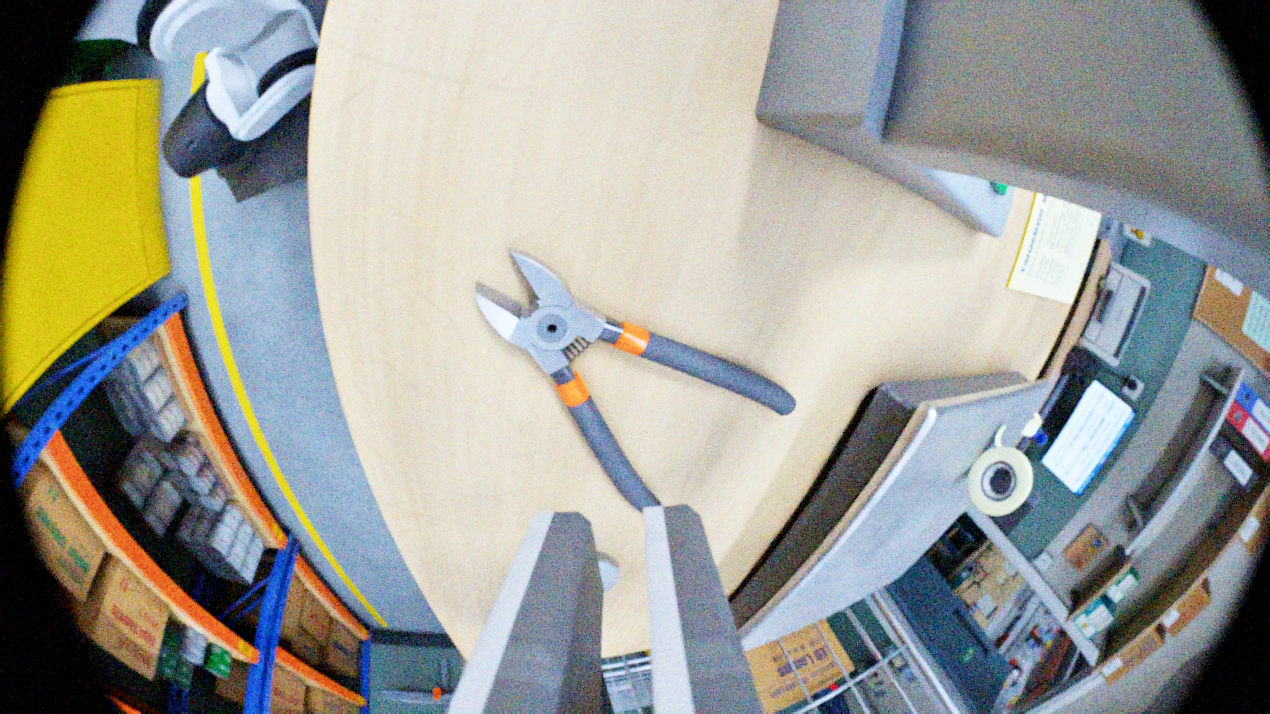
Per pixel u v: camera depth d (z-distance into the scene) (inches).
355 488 44.65
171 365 22.39
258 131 15.11
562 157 4.03
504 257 4.41
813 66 3.21
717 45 3.75
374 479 5.42
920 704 54.52
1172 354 22.64
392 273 4.04
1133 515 25.49
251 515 35.62
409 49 2.84
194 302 24.65
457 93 3.29
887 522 8.18
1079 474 36.67
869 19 2.38
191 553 24.77
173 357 22.24
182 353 23.31
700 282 5.38
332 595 52.85
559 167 4.08
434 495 5.96
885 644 73.16
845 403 8.03
